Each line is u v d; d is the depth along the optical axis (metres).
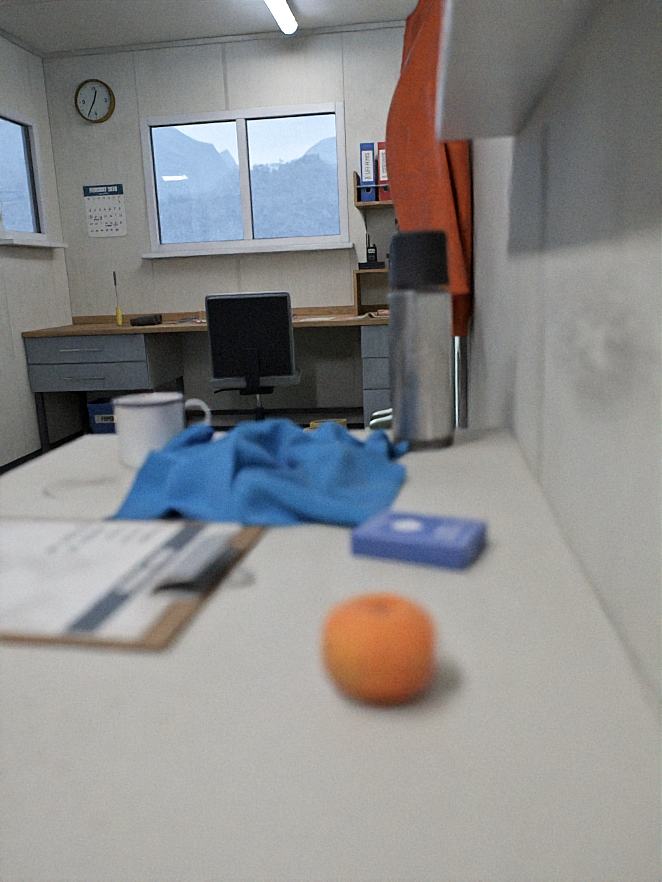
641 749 0.335
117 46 4.203
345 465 0.750
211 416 4.632
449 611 0.480
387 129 1.767
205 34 4.078
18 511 0.741
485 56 0.566
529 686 0.390
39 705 0.392
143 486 0.755
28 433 4.082
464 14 0.472
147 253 4.363
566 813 0.298
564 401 0.617
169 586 0.527
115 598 0.511
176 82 4.225
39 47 4.171
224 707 0.383
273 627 0.469
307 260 4.348
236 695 0.393
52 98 4.333
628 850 0.278
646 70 0.377
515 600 0.491
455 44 0.533
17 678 0.421
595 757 0.331
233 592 0.524
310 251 4.335
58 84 4.311
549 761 0.330
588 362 0.523
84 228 4.476
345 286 4.353
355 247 4.297
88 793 0.322
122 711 0.383
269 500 0.669
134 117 4.297
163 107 4.264
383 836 0.290
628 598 0.427
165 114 4.271
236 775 0.330
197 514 0.695
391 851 0.282
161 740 0.357
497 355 1.197
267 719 0.371
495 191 1.188
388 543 0.564
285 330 3.697
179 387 4.564
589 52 0.505
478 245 1.587
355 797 0.312
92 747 0.354
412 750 0.341
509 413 1.034
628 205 0.414
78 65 4.274
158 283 4.491
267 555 0.592
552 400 0.676
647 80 0.375
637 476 0.404
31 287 4.137
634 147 0.400
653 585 0.379
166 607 0.495
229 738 0.357
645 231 0.383
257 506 0.667
